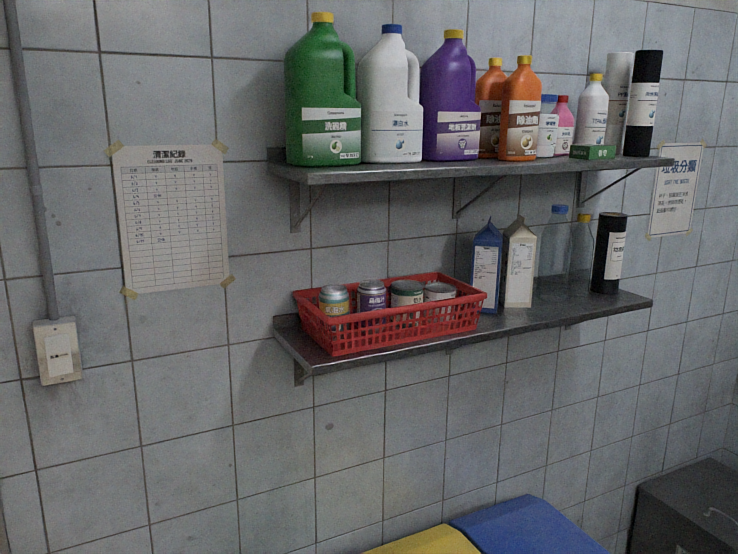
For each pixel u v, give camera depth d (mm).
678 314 2104
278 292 1380
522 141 1354
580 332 1892
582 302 1601
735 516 2059
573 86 1630
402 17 1352
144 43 1127
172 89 1169
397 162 1277
